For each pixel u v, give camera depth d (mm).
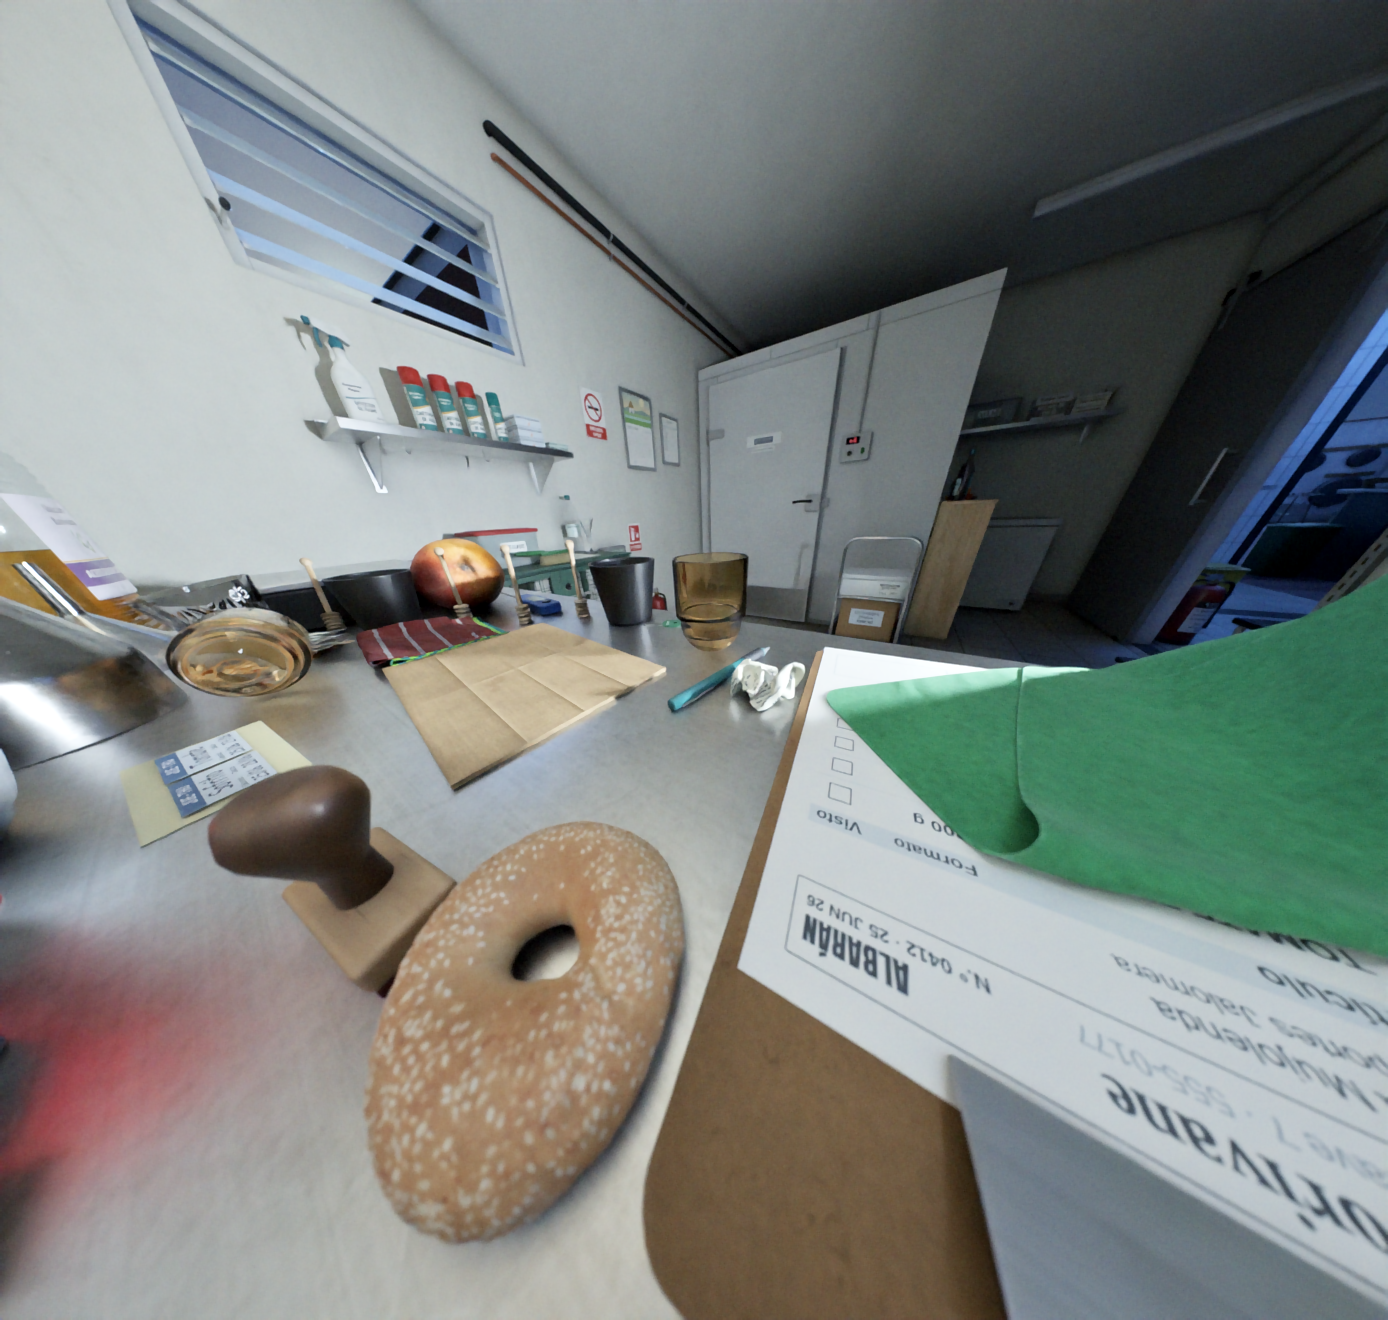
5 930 120
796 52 1185
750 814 149
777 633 365
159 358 809
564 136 1405
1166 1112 71
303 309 973
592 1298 58
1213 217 2013
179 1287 61
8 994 102
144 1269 63
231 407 906
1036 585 3213
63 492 748
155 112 747
